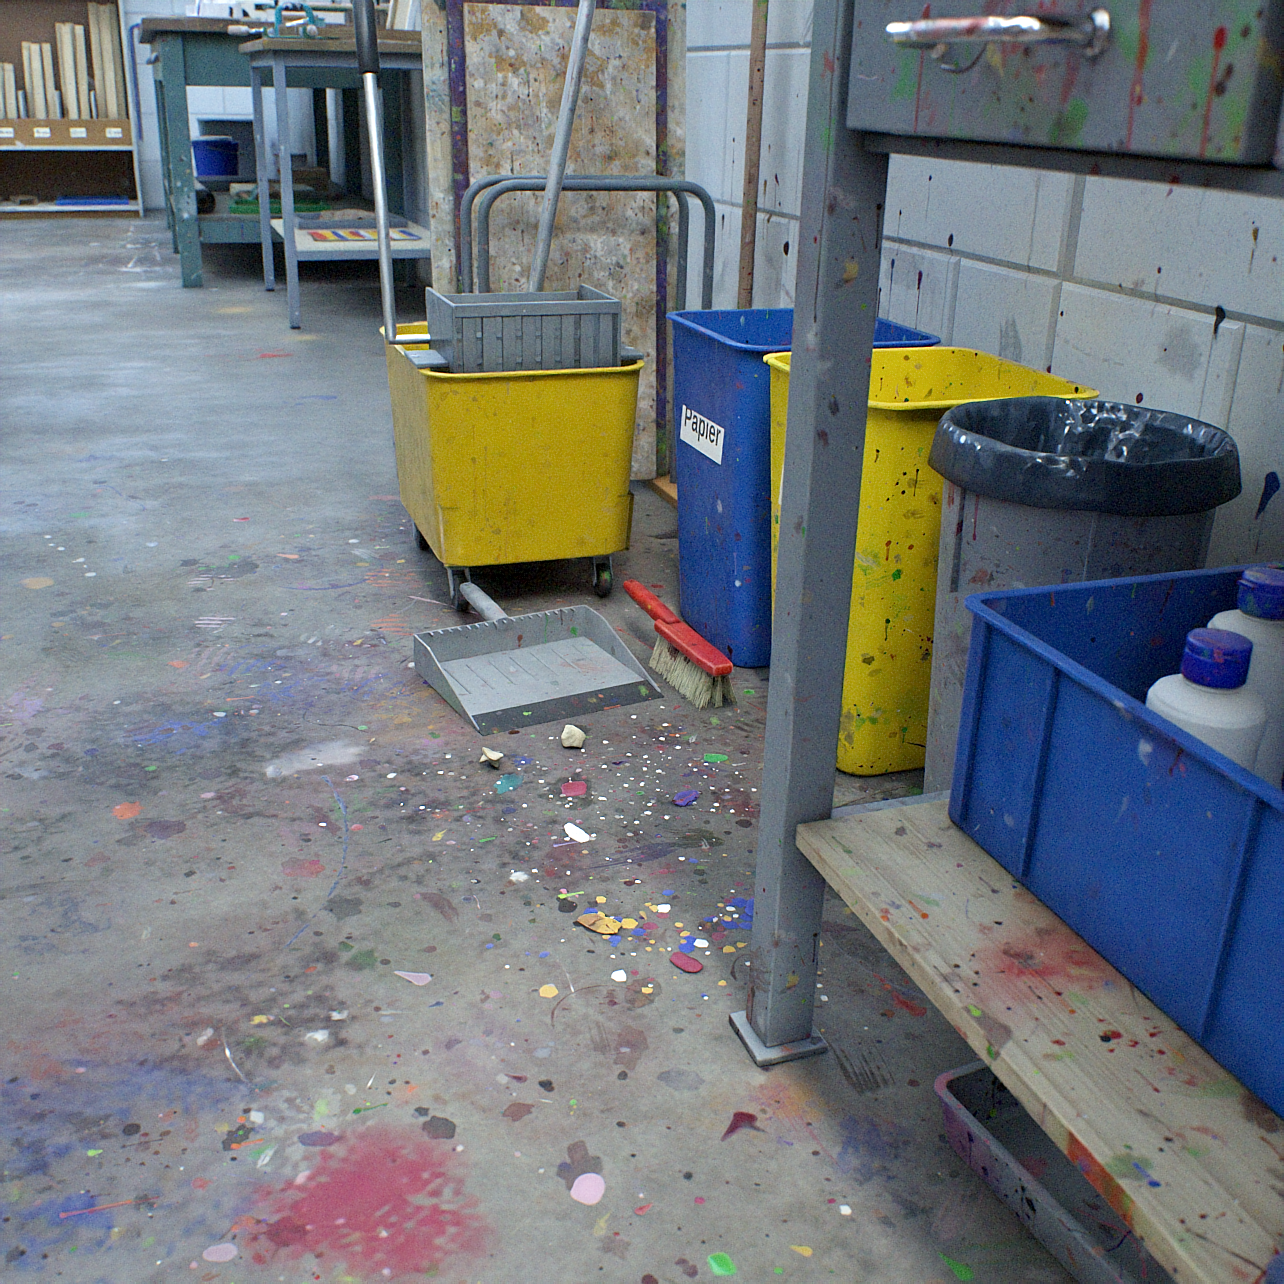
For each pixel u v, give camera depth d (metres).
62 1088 0.996
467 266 2.222
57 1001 1.090
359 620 1.878
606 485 1.885
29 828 1.339
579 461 1.856
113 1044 1.044
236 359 3.580
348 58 3.807
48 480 2.481
